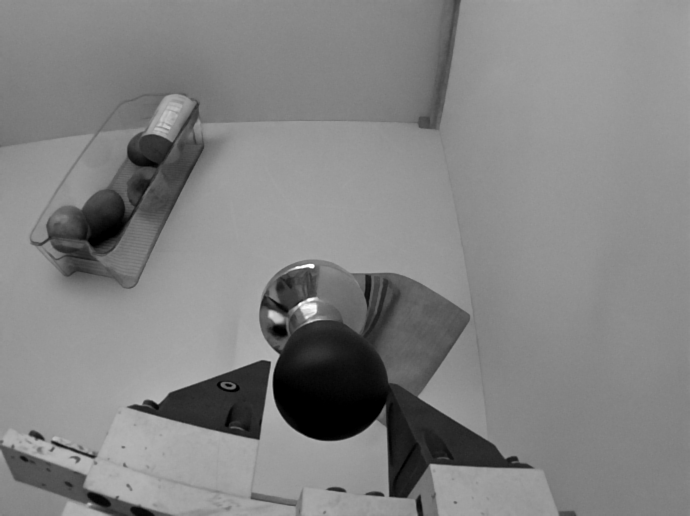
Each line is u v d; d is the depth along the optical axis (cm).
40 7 60.5
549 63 33.8
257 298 61.6
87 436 49.0
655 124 20.3
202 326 59.0
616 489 22.2
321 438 16.2
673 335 19.0
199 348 57.1
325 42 70.9
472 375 54.5
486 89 52.7
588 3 25.6
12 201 75.0
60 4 60.5
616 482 22.4
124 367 55.1
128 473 9.4
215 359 56.2
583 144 29.4
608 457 23.8
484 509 11.0
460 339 57.6
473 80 58.3
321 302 22.1
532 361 38.8
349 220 69.8
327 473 47.7
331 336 16.6
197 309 60.6
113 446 10.1
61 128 84.4
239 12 65.9
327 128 83.5
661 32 18.7
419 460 13.2
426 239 67.5
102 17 63.9
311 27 68.5
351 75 76.4
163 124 67.6
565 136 32.3
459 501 11.2
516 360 42.9
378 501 9.6
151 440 10.7
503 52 45.2
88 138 85.3
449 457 13.4
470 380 54.1
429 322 58.2
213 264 65.1
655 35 19.2
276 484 46.8
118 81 75.9
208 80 77.2
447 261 65.0
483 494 11.5
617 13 22.4
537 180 38.6
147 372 54.9
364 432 50.6
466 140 63.6
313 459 48.7
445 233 68.1
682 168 18.3
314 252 66.2
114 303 61.1
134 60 72.3
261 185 74.6
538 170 38.2
